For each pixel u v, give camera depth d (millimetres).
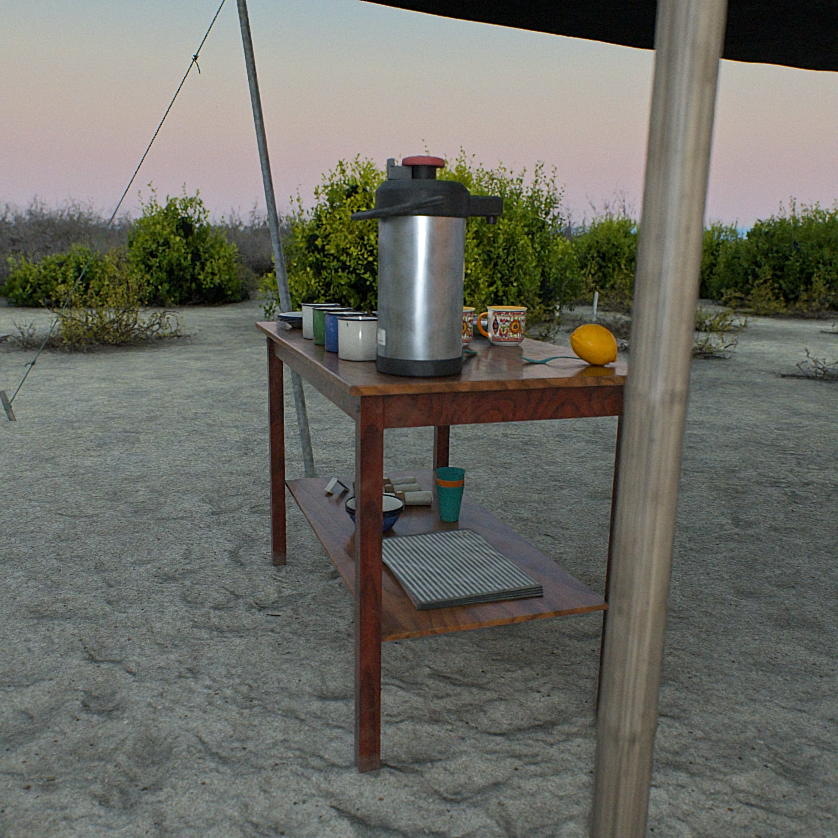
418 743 1535
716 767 1481
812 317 12135
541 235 9985
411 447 3821
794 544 2636
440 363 1336
